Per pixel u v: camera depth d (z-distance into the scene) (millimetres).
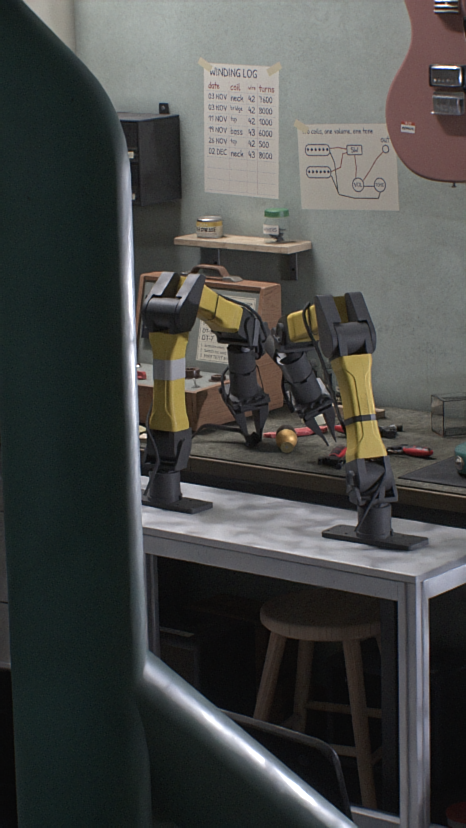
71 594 894
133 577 906
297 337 4703
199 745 951
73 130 863
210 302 4849
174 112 5624
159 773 942
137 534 907
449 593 5406
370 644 5465
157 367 4763
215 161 5577
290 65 5405
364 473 4468
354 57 5299
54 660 900
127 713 912
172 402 4765
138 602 911
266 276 5551
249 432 5185
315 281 5471
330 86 5351
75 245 868
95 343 877
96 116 869
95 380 880
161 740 932
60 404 879
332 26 5319
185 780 952
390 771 4882
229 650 5253
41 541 892
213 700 5228
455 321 5267
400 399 5390
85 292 872
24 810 924
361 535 4482
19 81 865
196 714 951
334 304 4535
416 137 5080
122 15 5664
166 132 5582
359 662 4994
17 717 919
